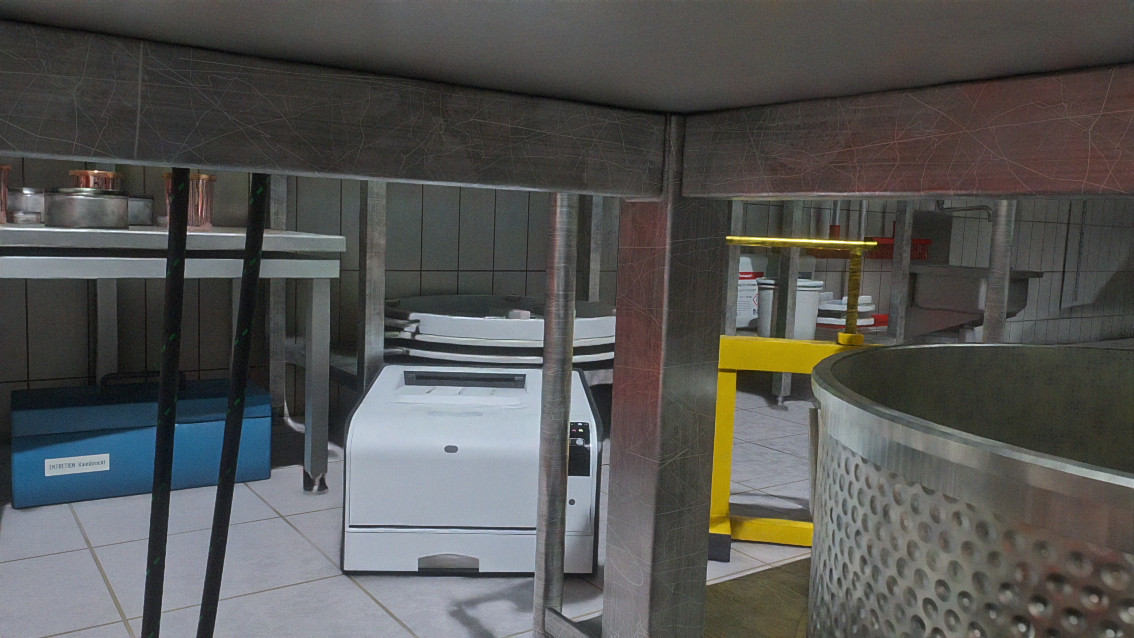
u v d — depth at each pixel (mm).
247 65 314
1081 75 281
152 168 2115
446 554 1355
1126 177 271
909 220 2981
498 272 2697
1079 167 282
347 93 336
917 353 871
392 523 1331
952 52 268
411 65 326
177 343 377
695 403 453
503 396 1492
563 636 724
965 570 482
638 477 454
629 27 250
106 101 290
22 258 1392
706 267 447
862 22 234
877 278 3790
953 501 489
